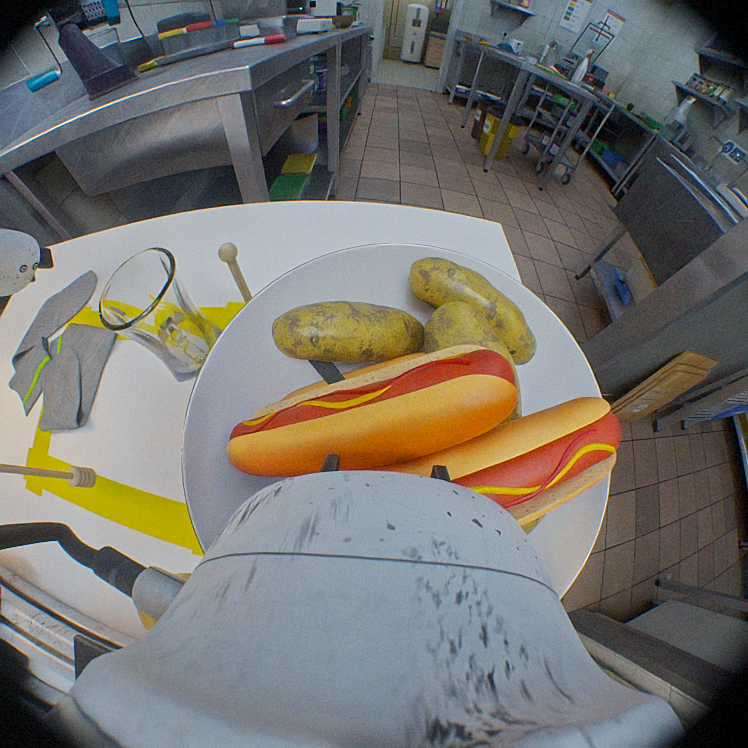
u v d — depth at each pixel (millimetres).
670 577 693
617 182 1921
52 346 213
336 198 1386
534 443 94
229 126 291
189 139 324
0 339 208
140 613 67
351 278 185
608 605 676
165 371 221
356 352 159
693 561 711
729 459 962
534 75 1351
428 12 2728
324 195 1114
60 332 224
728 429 1059
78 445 181
